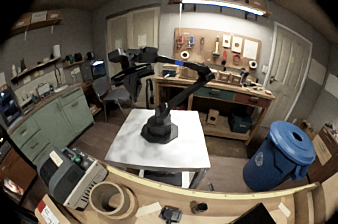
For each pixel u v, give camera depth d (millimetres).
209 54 1398
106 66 1888
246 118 1527
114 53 246
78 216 150
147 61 393
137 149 520
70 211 152
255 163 891
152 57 373
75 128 1326
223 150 1433
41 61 750
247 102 1116
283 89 1339
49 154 173
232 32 1119
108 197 227
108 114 2085
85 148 1315
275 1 451
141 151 511
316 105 1116
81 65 1534
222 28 1124
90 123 1635
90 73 1606
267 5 605
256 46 1111
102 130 1676
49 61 817
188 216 212
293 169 494
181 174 905
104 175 282
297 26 575
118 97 1665
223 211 216
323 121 899
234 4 642
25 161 475
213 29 1169
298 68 1017
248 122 1442
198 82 502
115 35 1513
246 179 977
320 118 990
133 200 210
